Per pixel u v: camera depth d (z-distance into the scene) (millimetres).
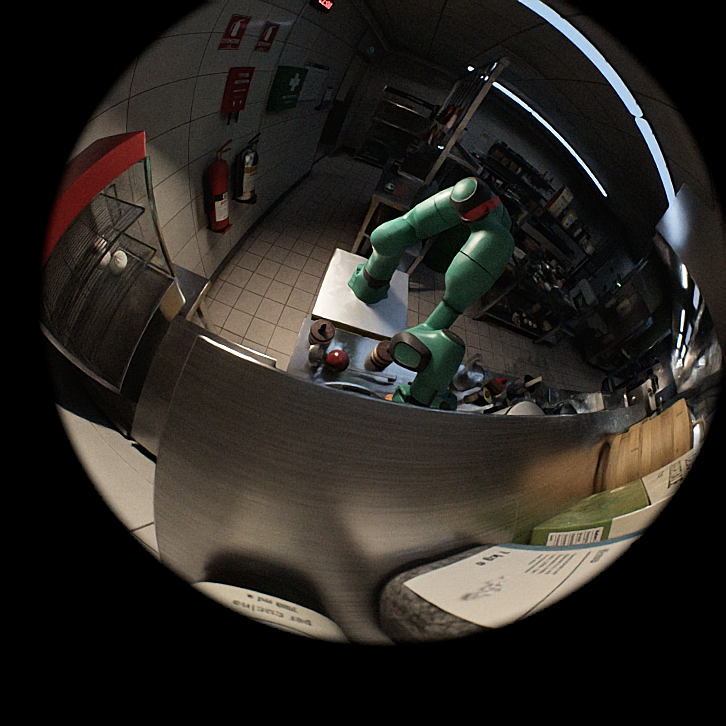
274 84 921
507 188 4322
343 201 2959
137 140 144
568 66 548
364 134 3775
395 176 1906
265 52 591
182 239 936
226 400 80
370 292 938
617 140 914
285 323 1654
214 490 50
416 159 1331
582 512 63
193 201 903
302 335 786
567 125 1770
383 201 1553
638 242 2840
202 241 1177
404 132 3910
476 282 456
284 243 2108
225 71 472
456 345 489
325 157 3717
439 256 2652
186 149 621
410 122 3719
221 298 1509
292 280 1905
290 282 1885
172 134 463
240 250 1836
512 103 2747
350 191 3205
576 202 4213
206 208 968
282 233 2176
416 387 526
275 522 54
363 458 91
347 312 909
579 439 149
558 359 2973
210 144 786
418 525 74
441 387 505
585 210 4279
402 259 2354
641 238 2409
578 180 3732
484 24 640
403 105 3446
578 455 135
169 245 824
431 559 58
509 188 4301
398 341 534
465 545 67
